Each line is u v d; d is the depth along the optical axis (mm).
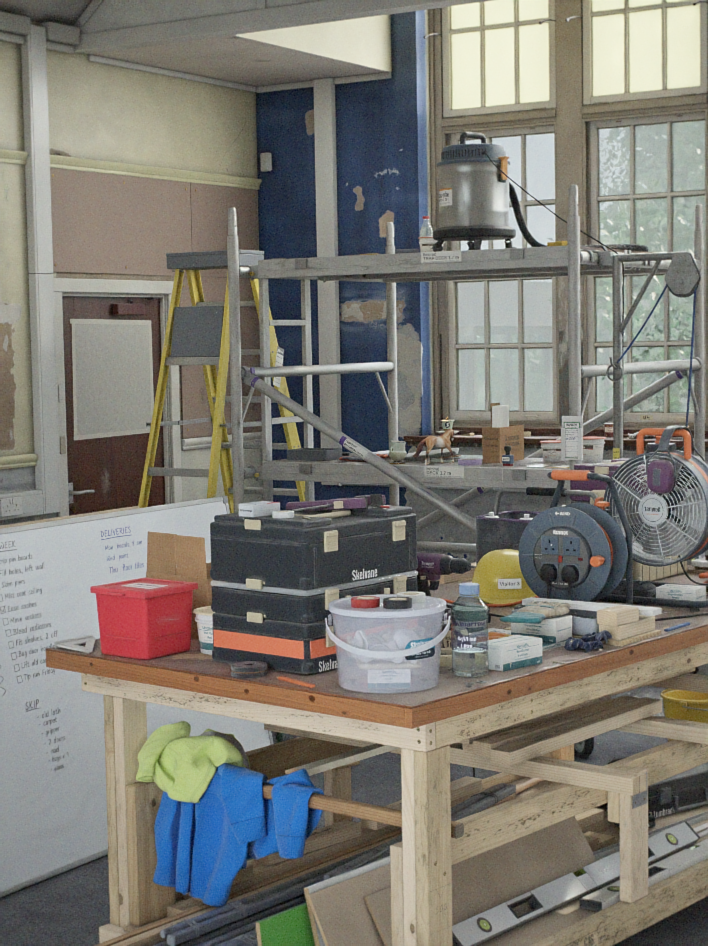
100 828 5952
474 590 4127
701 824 5465
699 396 8322
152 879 4634
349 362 9853
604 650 4446
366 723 4025
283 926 4071
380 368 9093
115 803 4626
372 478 7816
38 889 5603
